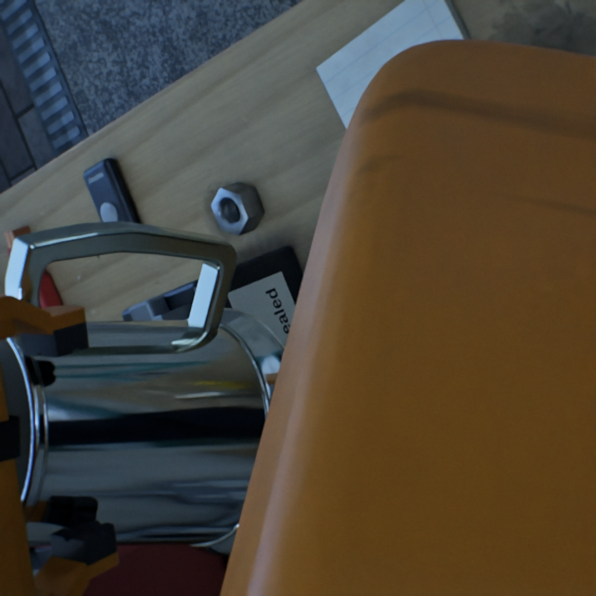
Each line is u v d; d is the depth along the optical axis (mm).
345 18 707
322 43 725
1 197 1016
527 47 85
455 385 56
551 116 76
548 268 63
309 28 729
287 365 63
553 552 50
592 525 52
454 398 55
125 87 2113
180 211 862
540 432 55
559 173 71
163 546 901
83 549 418
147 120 857
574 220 67
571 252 65
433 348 57
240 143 800
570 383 57
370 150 71
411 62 79
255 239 818
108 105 2161
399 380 56
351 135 76
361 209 66
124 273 930
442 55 81
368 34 692
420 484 52
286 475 53
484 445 54
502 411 55
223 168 818
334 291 61
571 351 59
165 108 840
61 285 994
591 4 598
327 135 745
